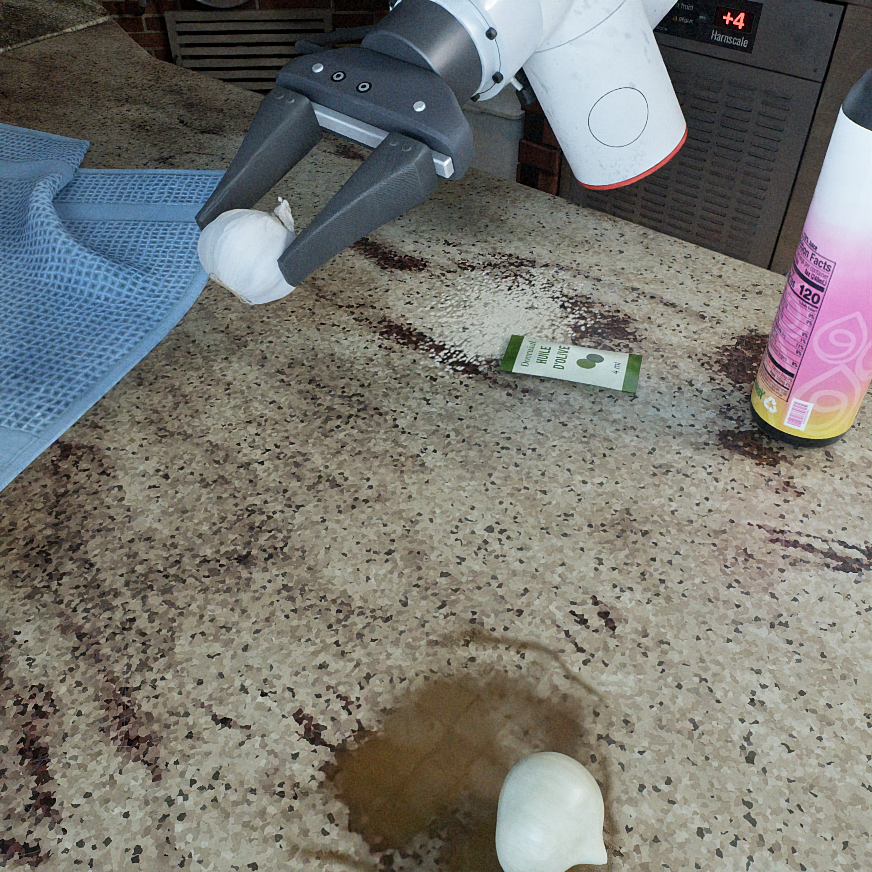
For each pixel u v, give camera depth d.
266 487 0.432
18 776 0.322
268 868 0.297
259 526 0.413
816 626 0.369
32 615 0.375
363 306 0.549
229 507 0.422
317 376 0.497
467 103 2.026
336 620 0.373
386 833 0.306
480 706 0.342
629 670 0.354
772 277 0.572
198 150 0.721
